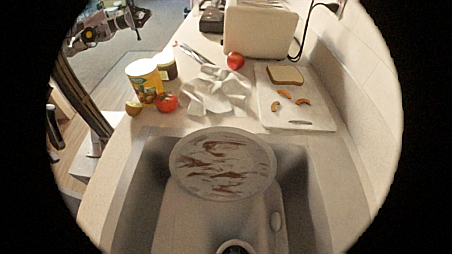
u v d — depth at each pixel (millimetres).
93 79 1949
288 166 419
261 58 597
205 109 401
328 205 275
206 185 429
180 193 459
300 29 709
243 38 534
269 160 359
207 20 698
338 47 461
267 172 382
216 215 426
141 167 330
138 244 301
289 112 419
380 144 291
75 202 987
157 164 406
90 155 763
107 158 318
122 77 1984
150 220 366
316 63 573
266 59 612
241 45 554
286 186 447
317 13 576
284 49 554
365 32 340
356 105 373
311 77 534
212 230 400
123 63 2207
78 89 551
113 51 2453
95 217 242
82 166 729
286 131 388
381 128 292
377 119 305
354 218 256
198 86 438
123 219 259
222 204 445
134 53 2403
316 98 462
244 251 387
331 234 241
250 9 464
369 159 318
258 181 404
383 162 277
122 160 318
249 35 524
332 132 390
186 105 427
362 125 349
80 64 2204
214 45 669
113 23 559
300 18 708
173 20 3446
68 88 505
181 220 412
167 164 444
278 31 506
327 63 503
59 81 476
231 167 394
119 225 246
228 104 426
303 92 477
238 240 386
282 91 463
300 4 726
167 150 403
